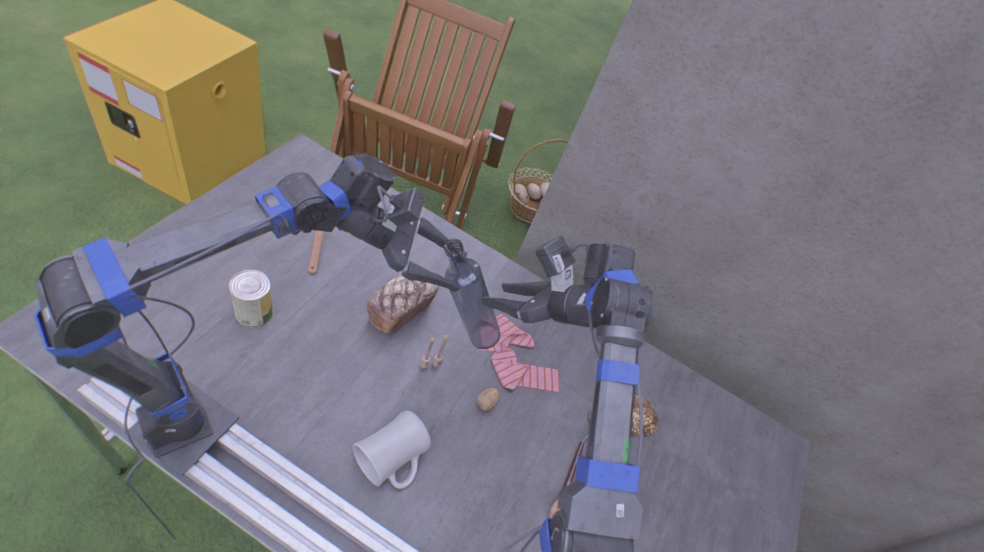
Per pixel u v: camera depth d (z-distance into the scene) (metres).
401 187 2.608
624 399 0.600
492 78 1.929
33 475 1.510
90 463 1.567
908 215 1.086
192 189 2.157
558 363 1.272
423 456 1.054
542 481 1.086
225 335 1.098
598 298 0.647
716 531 1.118
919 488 1.515
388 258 0.787
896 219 1.102
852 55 0.964
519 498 1.053
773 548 1.128
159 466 0.930
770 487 1.217
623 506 0.571
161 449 0.893
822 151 1.089
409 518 0.978
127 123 2.038
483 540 0.988
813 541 1.891
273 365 1.086
